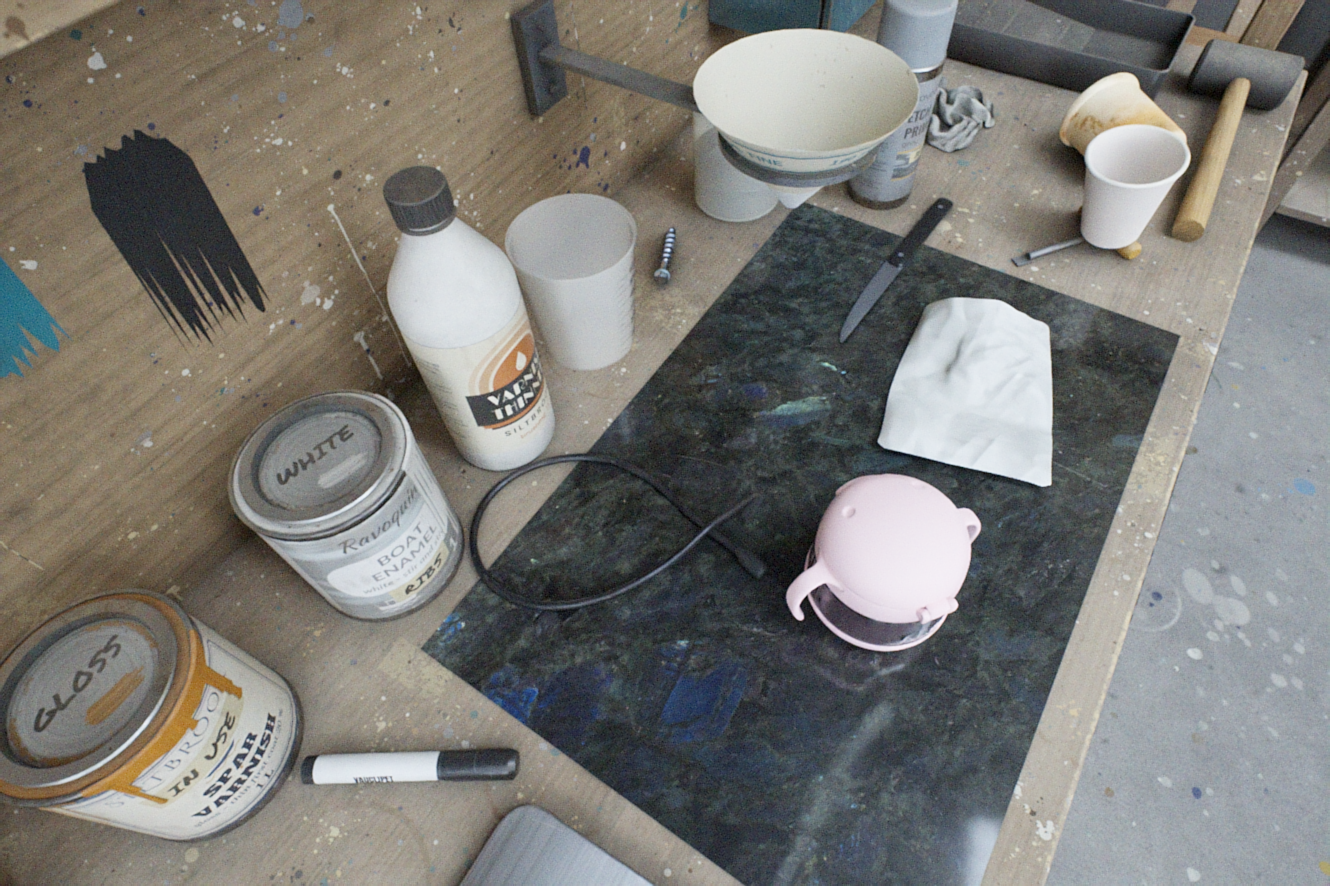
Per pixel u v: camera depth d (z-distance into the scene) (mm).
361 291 573
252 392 529
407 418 648
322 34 459
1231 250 723
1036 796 457
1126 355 652
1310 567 1479
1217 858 1203
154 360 459
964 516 486
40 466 429
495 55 583
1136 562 542
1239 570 1481
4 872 458
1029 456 577
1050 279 711
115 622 410
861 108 538
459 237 458
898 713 488
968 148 834
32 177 367
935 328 652
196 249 450
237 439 535
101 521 475
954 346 638
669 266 744
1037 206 772
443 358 494
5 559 435
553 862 432
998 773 465
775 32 544
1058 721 482
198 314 470
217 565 570
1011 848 442
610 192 803
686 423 630
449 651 525
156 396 470
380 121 521
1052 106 873
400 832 461
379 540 465
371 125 516
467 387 518
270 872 451
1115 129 670
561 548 568
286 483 458
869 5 815
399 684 514
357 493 444
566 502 591
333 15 459
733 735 484
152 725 375
